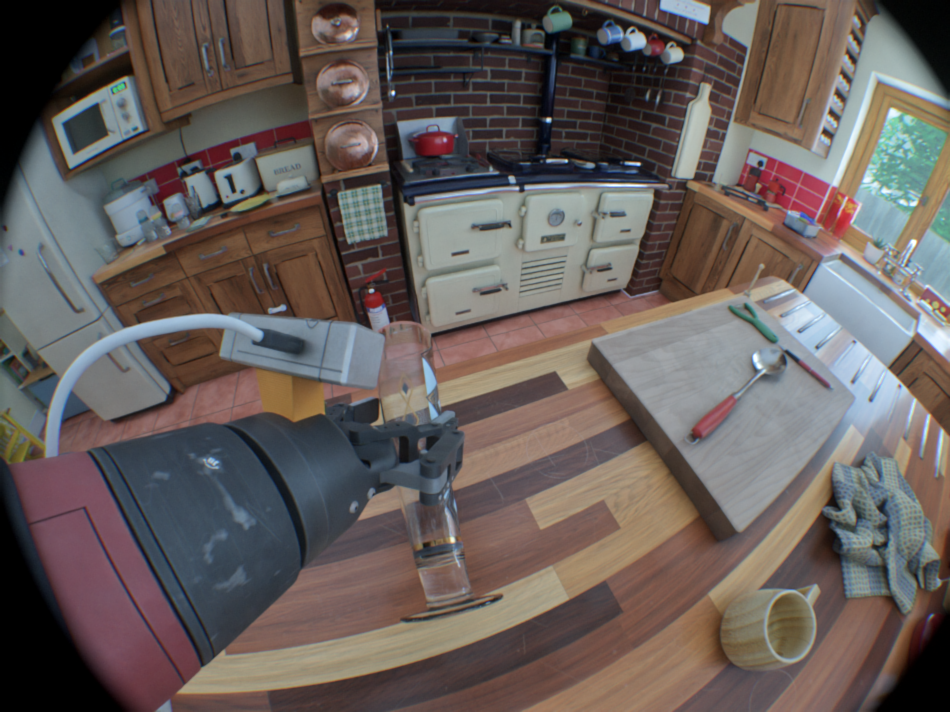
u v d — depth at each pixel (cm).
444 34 107.4
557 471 38.7
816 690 15.1
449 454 17.4
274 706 16.7
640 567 29.8
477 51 134.9
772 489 30.9
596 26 126.1
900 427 40.2
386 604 26.6
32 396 99.1
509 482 37.5
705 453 35.3
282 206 114.2
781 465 33.2
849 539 24.6
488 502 35.6
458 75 142.4
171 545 5.1
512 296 188.5
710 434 37.3
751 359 47.8
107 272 84.9
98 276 82.8
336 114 94.7
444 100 150.2
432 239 137.9
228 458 8.5
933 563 17.4
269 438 10.8
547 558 31.0
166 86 69.5
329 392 156.9
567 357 53.0
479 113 162.5
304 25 69.8
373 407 26.8
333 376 11.4
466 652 23.8
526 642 24.7
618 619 25.9
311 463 11.6
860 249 129.6
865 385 49.4
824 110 93.9
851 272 118.6
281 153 121.5
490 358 52.3
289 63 91.7
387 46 91.9
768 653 16.1
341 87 89.2
